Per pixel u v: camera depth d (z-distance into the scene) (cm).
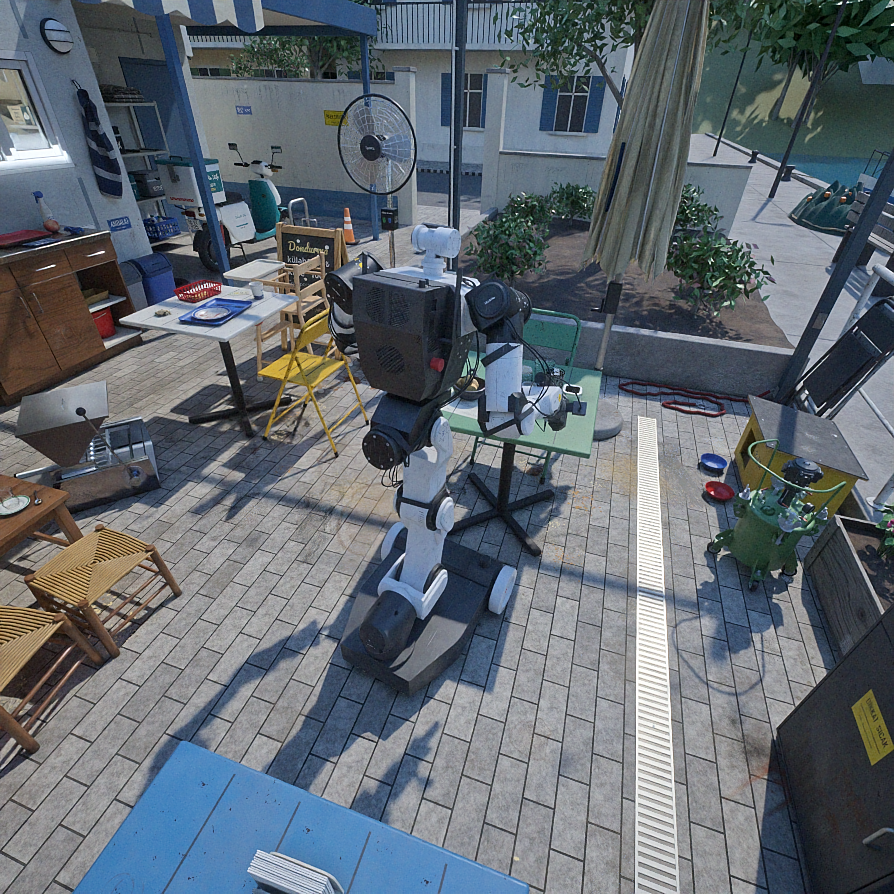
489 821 145.5
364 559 226.1
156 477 258.3
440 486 160.9
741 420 334.7
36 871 133.6
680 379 367.7
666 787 153.8
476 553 205.9
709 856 140.1
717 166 642.4
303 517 247.4
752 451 291.3
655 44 209.0
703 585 219.0
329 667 183.2
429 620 181.5
